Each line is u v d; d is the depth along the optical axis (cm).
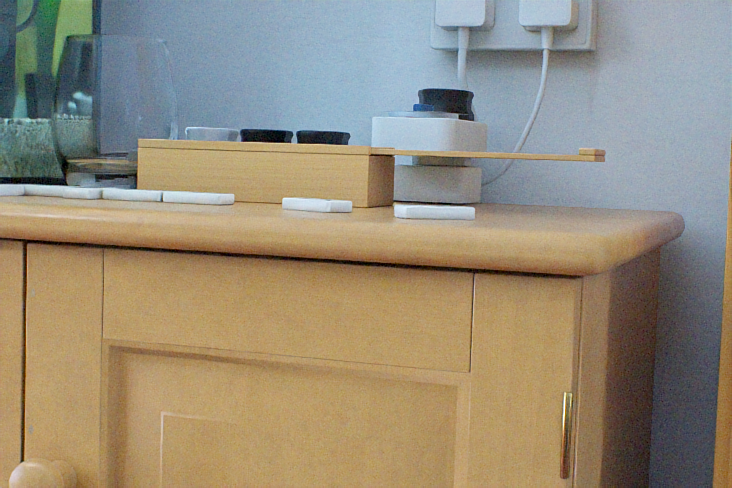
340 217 75.3
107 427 80.6
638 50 107.2
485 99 112.2
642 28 107.0
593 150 85.3
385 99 115.6
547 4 103.6
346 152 90.5
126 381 80.6
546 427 70.1
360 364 74.0
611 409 83.5
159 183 95.5
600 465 80.3
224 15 120.9
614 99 108.2
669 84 106.5
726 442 76.6
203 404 78.2
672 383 107.8
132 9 124.5
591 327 73.9
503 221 77.1
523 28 107.2
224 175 93.7
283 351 75.6
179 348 78.3
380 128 98.3
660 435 108.5
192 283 77.6
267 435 76.5
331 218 73.8
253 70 120.2
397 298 72.8
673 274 107.3
